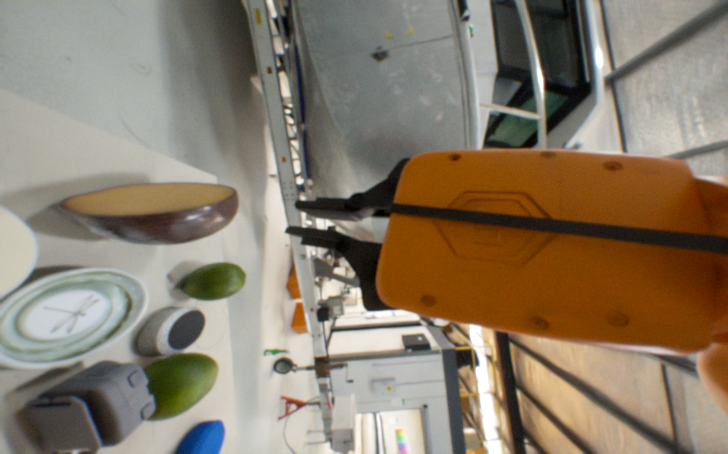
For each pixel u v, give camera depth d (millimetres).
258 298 2143
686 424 2676
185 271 291
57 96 805
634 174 69
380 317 6482
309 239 130
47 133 172
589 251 65
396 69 1402
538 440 5412
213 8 1875
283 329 2683
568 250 67
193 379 212
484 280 73
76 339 170
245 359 1821
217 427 282
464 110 1354
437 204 87
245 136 2214
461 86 1334
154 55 1239
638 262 61
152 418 192
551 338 66
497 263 74
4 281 113
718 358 109
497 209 79
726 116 2104
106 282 192
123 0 1091
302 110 2110
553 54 1834
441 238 82
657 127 2574
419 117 1442
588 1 1532
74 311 171
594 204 69
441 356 4556
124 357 209
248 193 2157
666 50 2436
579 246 66
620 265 62
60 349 159
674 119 2429
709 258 57
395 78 1414
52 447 150
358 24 1394
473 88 1292
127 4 1110
